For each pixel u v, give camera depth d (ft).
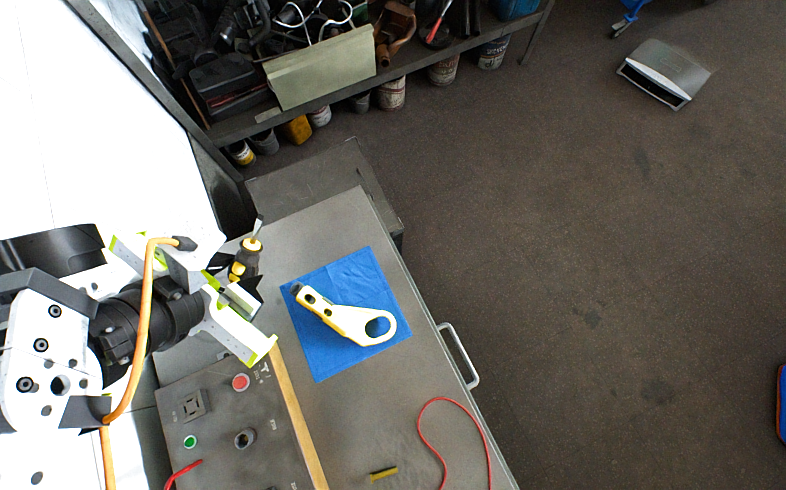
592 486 4.035
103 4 3.391
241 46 4.490
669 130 5.535
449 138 5.570
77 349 0.643
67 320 0.639
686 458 4.105
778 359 4.429
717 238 4.953
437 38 4.897
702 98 5.716
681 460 4.100
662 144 5.457
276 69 4.005
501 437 4.213
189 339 1.775
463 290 4.790
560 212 5.127
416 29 4.971
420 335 1.759
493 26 4.960
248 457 1.421
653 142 5.472
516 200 5.203
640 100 5.728
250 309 1.122
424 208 5.191
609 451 4.144
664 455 4.119
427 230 5.079
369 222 1.960
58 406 0.578
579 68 5.962
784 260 4.833
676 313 4.635
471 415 1.629
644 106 5.689
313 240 1.932
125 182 2.325
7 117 1.588
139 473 1.425
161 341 0.898
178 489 1.392
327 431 1.629
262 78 4.364
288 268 1.884
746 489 3.996
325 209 1.990
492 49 5.577
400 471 1.572
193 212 0.874
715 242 4.935
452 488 1.547
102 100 2.520
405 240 5.037
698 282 4.760
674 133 5.516
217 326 1.037
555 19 6.327
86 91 2.360
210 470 1.409
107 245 1.863
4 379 0.515
